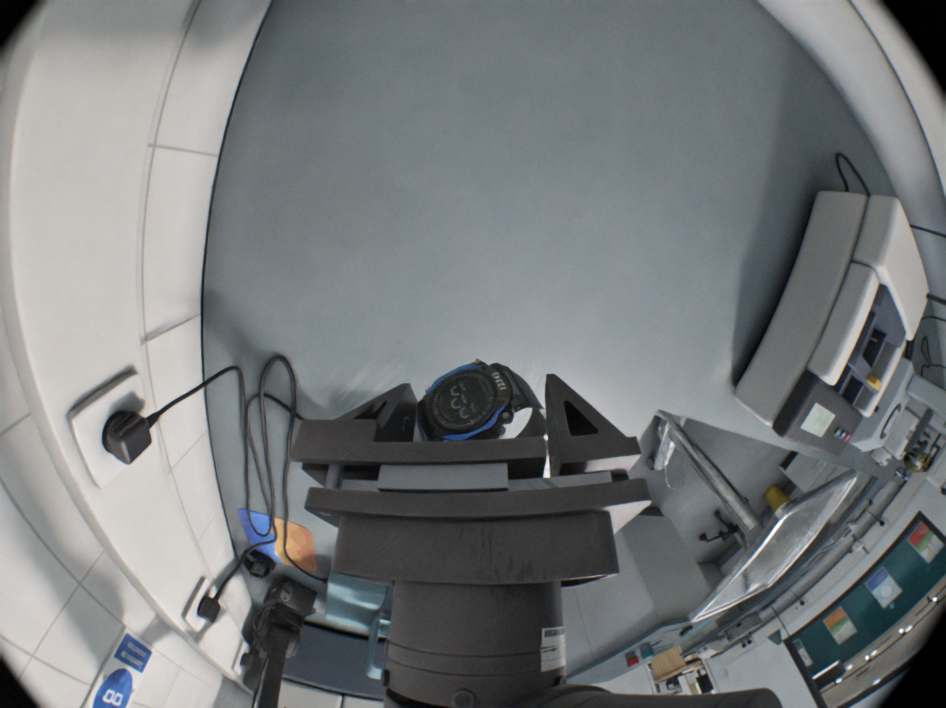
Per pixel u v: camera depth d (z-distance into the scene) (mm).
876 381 217
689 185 288
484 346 364
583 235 316
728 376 390
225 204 289
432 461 93
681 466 1684
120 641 166
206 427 406
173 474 327
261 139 264
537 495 81
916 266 162
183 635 291
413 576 73
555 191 298
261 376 365
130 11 64
